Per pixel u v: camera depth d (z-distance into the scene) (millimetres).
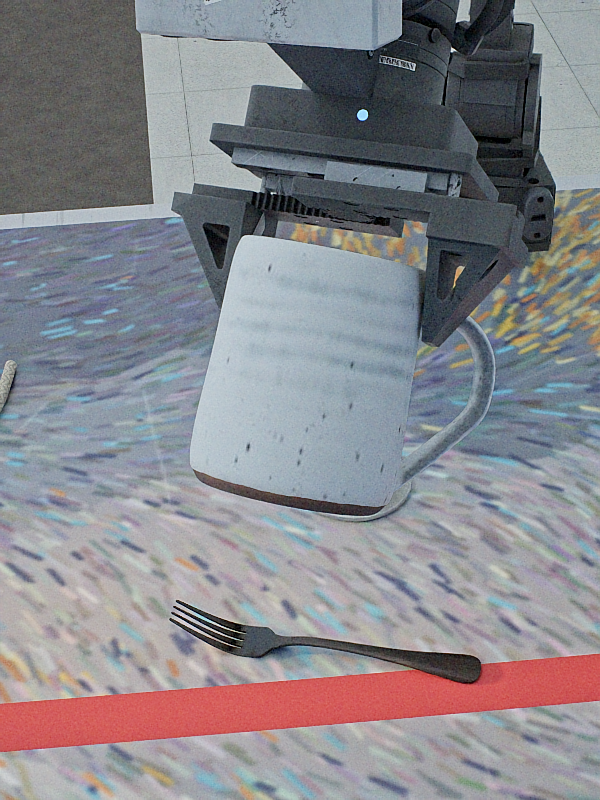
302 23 494
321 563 1032
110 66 3612
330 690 943
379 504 587
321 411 564
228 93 3478
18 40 3739
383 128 577
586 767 892
